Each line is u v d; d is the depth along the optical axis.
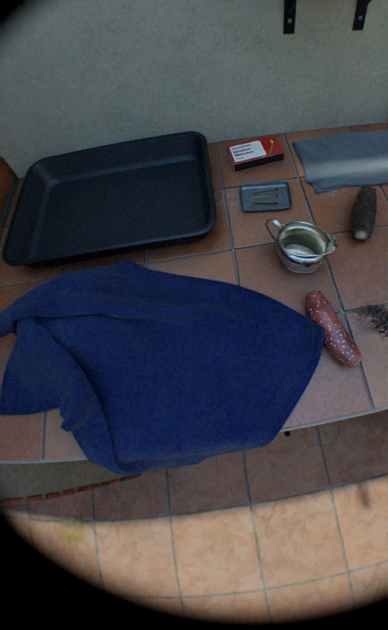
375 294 0.514
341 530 0.997
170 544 0.988
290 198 0.610
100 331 0.419
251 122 0.692
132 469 0.425
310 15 0.509
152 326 0.475
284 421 0.420
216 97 0.625
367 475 1.083
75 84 0.542
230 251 0.568
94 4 0.433
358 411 0.427
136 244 0.513
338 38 0.552
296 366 0.457
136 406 0.422
